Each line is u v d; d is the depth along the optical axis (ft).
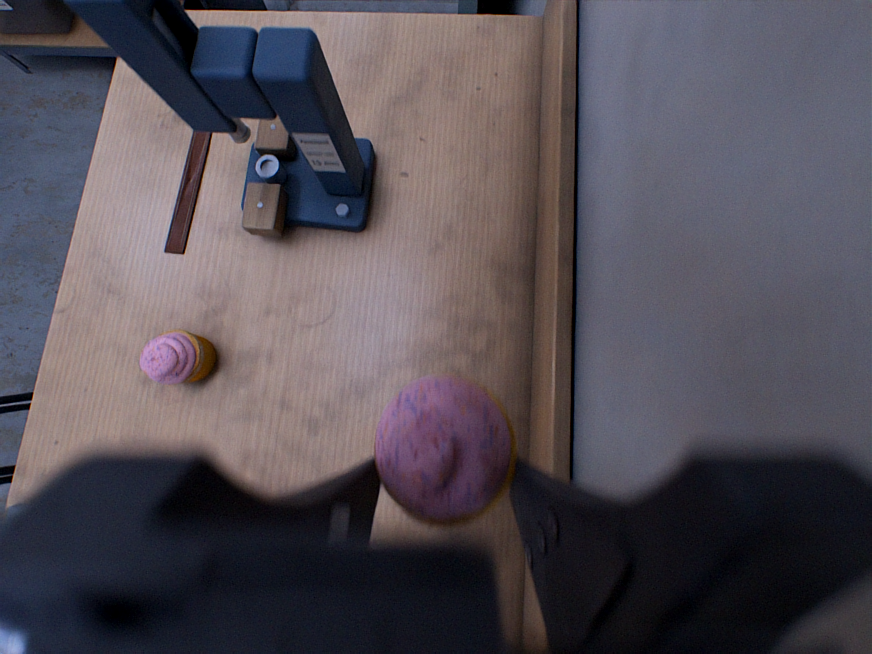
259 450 1.157
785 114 0.382
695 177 0.520
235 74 0.741
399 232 1.254
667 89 0.607
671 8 0.611
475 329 1.186
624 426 0.669
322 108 0.824
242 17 1.436
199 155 1.332
